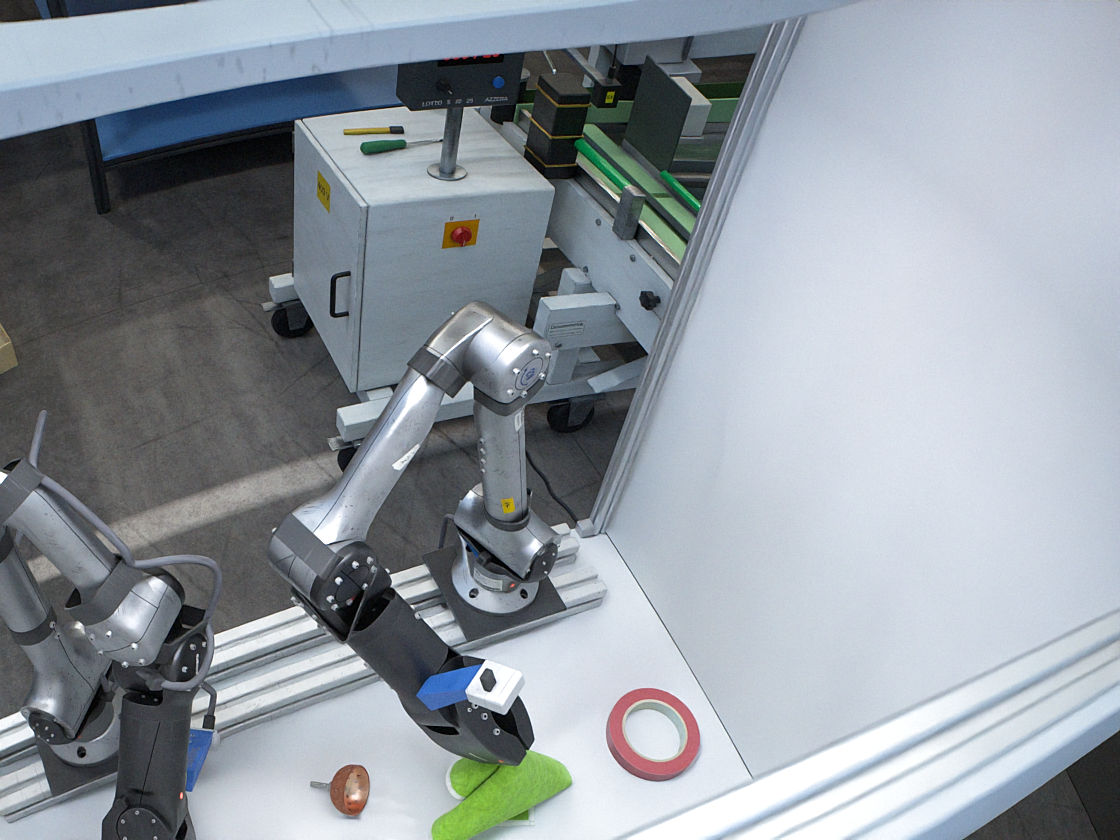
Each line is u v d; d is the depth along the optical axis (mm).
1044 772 326
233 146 2753
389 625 836
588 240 1681
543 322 1721
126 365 2291
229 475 2171
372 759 1107
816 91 563
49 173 2664
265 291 2424
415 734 1121
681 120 1507
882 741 190
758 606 990
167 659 799
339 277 1684
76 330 2340
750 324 779
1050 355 493
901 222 550
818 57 552
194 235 2523
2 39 245
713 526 1006
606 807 1109
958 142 492
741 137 625
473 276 1756
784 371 771
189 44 252
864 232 585
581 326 1747
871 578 794
